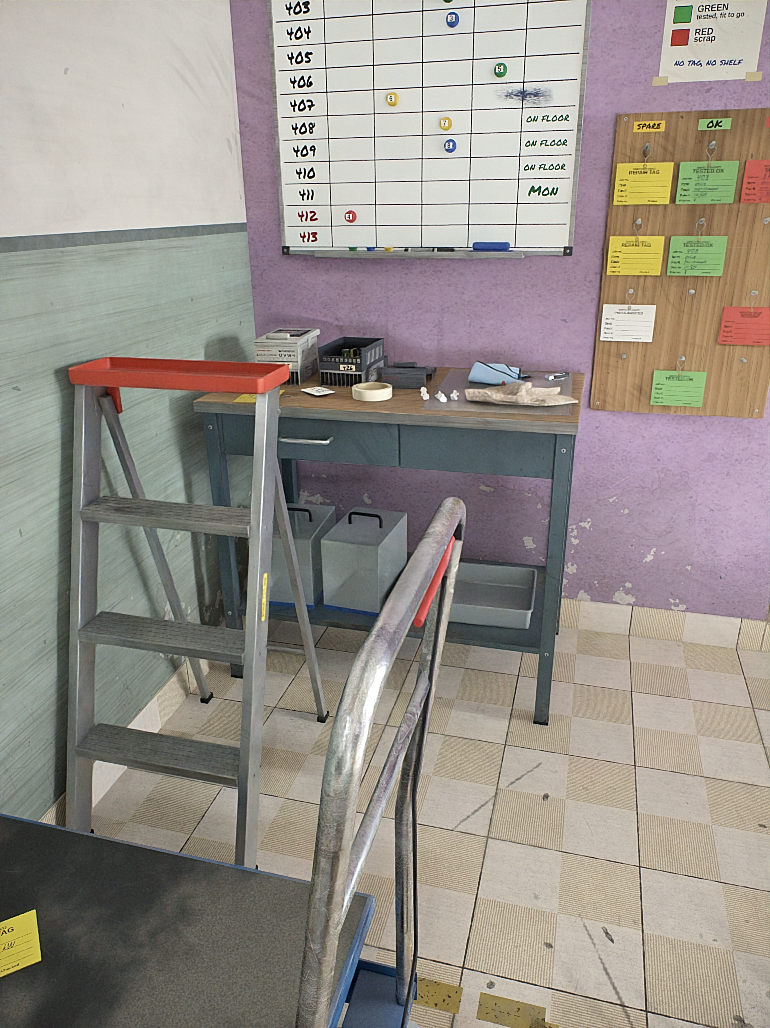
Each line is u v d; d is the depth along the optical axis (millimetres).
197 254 1910
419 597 576
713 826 1613
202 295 1953
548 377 1955
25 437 1383
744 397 1968
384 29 1869
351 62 1916
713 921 1401
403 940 1063
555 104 1834
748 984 1288
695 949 1349
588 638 2311
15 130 1293
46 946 1057
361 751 471
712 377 1970
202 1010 970
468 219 1985
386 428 1739
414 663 2197
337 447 1789
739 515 2106
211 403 1806
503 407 1720
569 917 1413
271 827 1625
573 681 2105
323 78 1947
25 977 1015
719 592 2205
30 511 1413
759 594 2176
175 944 1057
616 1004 1259
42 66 1340
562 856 1544
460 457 1722
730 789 1713
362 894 1132
